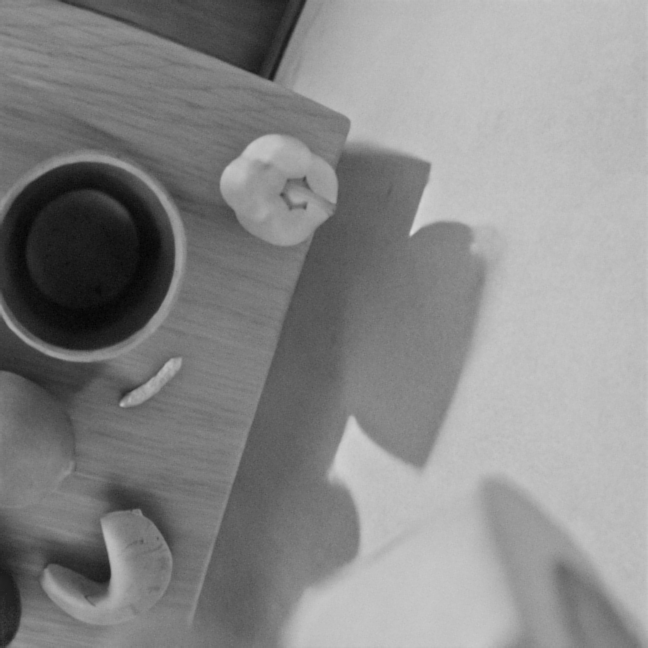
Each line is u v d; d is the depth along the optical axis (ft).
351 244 1.300
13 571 0.842
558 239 0.758
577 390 0.664
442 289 0.964
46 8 0.737
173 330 0.914
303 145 0.756
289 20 2.414
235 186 0.757
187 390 0.938
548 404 0.699
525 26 0.935
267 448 1.384
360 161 1.383
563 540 0.192
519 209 0.845
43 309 0.737
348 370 1.157
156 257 0.768
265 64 2.514
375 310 1.132
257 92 0.909
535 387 0.727
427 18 1.290
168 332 0.911
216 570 1.456
